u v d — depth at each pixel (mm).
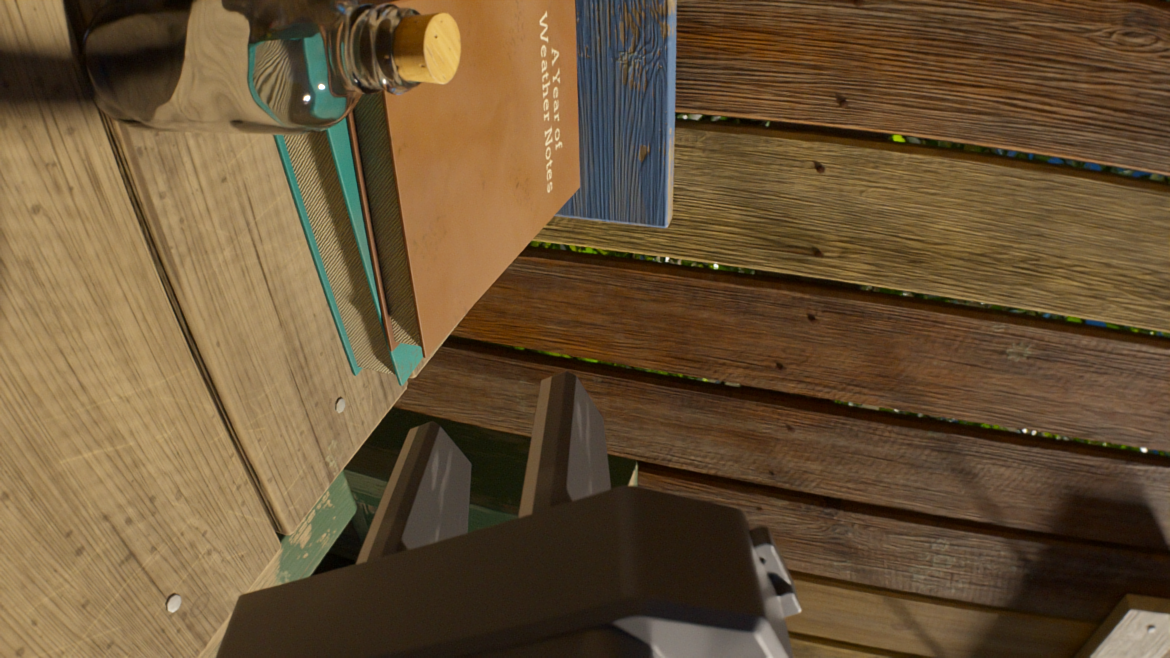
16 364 151
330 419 290
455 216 279
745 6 416
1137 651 574
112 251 176
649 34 409
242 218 224
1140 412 466
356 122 231
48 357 160
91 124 162
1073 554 563
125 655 192
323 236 258
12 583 153
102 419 179
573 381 173
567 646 95
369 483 582
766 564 117
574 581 101
